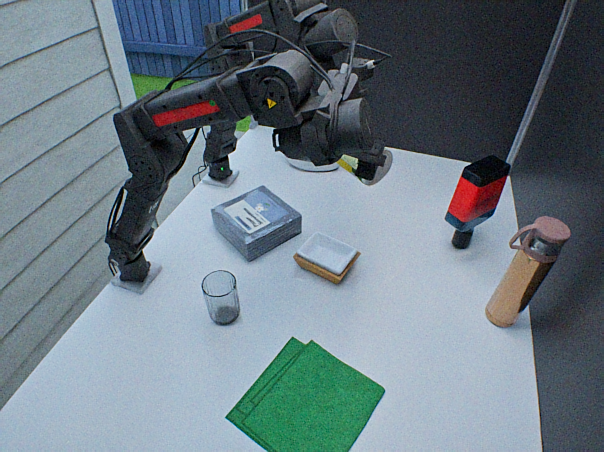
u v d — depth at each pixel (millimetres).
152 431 599
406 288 836
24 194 1161
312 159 463
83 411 617
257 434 598
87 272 1514
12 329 1213
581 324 567
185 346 719
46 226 1272
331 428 604
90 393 641
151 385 658
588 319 550
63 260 1377
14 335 1224
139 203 633
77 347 708
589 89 708
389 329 757
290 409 627
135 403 632
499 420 619
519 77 1021
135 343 720
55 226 1309
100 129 1417
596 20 719
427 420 621
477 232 978
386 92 1174
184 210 1025
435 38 1029
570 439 510
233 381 670
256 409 626
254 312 782
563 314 634
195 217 1004
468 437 599
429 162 1228
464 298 816
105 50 1338
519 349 722
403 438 600
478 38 993
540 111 996
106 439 585
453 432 606
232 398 646
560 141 815
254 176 1150
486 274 869
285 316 777
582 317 569
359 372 675
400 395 655
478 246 939
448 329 757
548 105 939
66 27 1157
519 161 1106
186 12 3507
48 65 1135
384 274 866
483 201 810
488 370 689
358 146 436
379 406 640
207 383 665
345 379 668
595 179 622
